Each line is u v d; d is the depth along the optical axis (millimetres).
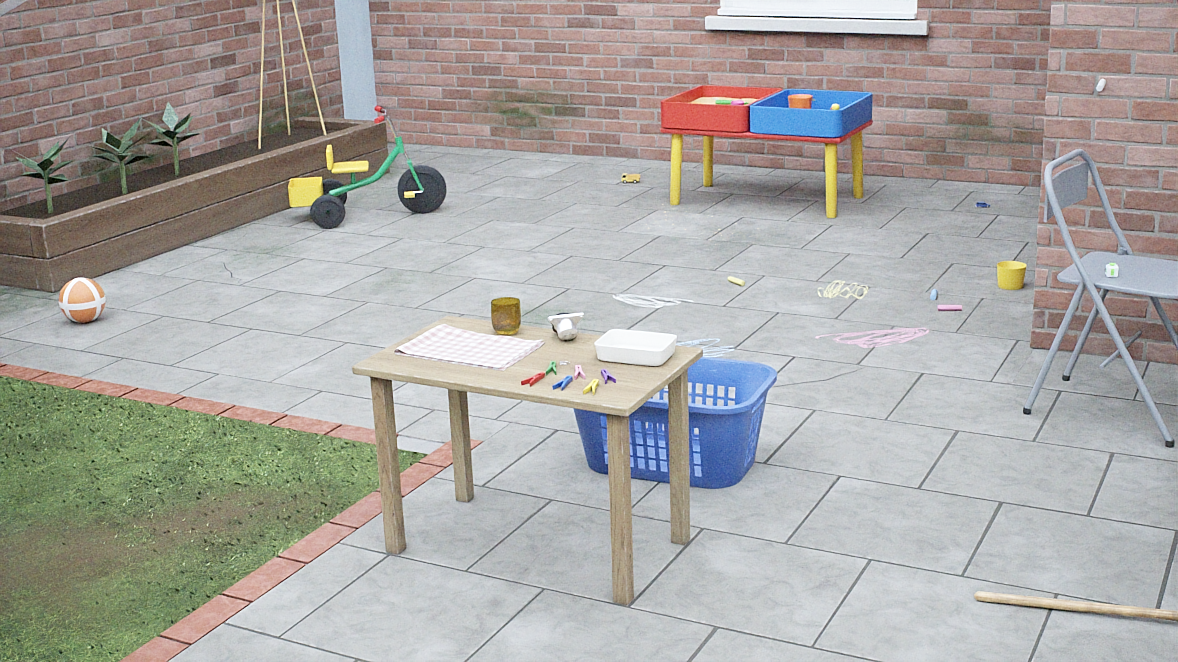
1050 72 4732
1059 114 4759
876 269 6045
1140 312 4828
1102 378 4734
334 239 6852
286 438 4482
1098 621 3260
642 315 5559
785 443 4314
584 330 5406
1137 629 3220
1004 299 5589
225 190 7043
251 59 8018
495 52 8615
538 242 6663
